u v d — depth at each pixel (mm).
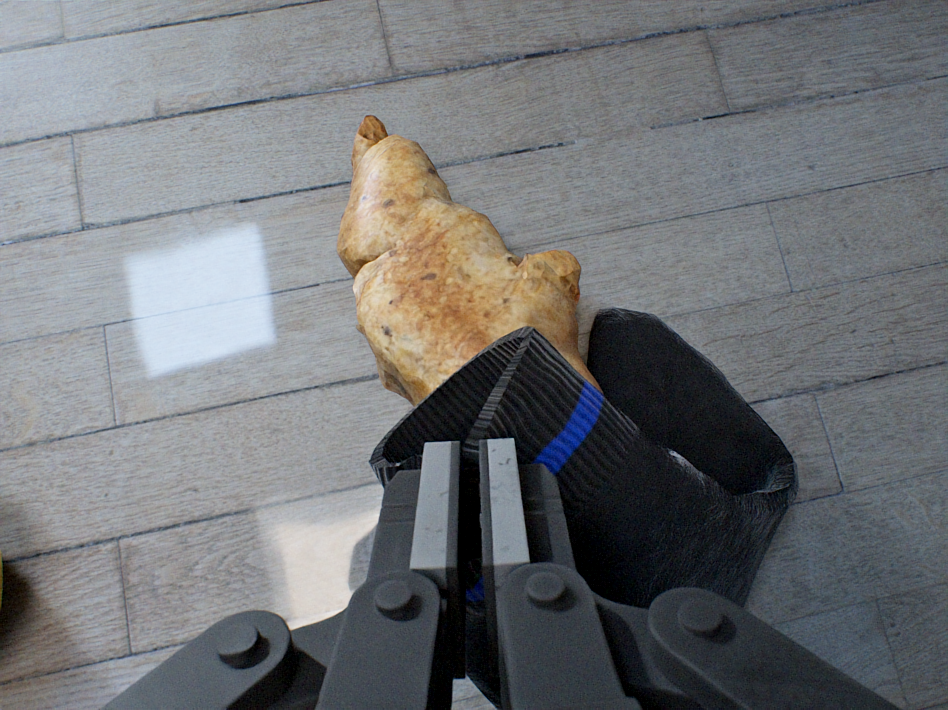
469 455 128
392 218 192
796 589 216
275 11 245
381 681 73
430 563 92
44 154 231
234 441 217
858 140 246
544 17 249
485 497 106
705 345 229
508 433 136
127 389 218
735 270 235
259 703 75
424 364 176
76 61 238
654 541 152
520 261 192
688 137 243
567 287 189
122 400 218
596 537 147
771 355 230
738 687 70
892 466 225
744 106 246
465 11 248
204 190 231
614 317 218
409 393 184
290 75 241
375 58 243
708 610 78
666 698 77
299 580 210
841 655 213
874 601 216
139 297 224
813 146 244
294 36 243
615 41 249
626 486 149
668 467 152
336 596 210
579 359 183
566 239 234
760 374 228
